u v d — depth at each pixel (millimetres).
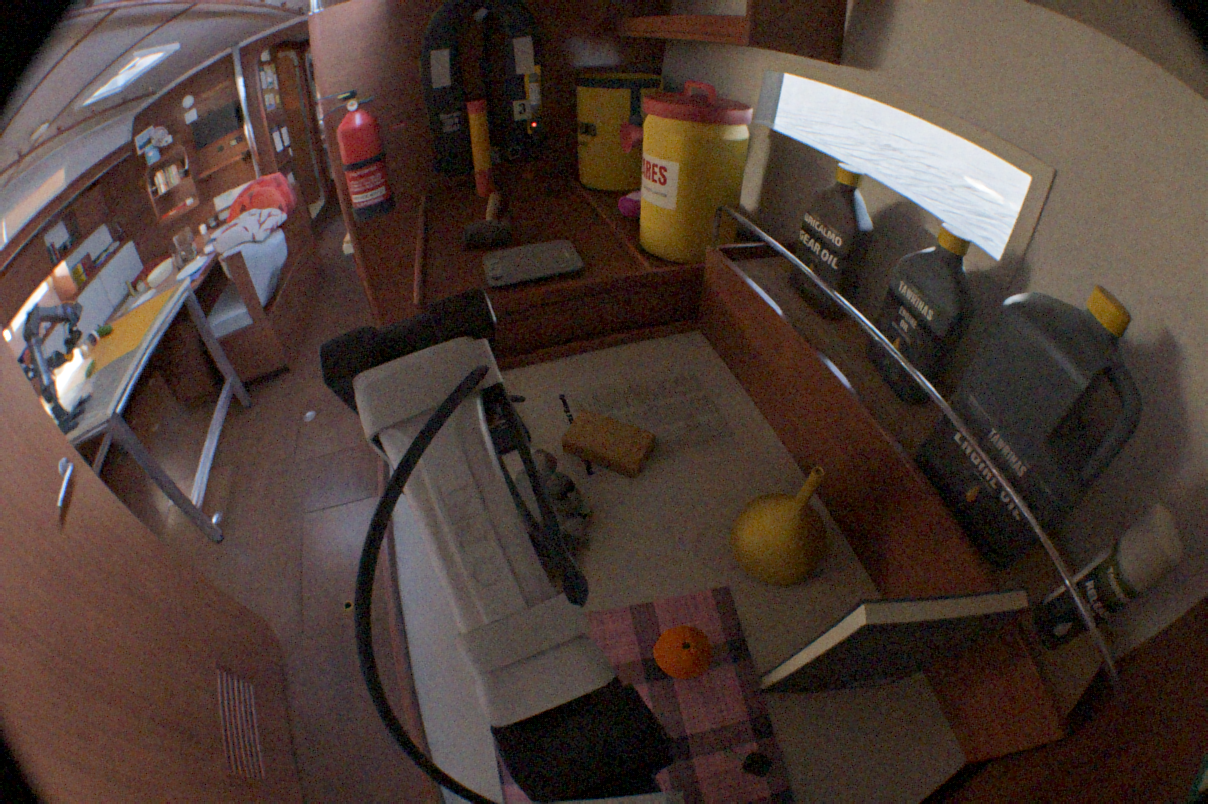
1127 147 174
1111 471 302
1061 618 270
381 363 235
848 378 550
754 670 442
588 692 189
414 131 964
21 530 212
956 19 296
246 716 762
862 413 475
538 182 1146
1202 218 109
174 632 629
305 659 1121
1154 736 85
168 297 1188
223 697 707
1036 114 273
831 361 571
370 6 640
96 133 949
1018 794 200
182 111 1669
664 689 431
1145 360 240
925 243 523
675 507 587
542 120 990
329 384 191
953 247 390
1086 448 291
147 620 545
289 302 2060
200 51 1191
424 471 196
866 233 523
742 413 698
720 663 449
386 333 263
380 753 962
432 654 445
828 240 563
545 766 174
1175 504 205
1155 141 130
